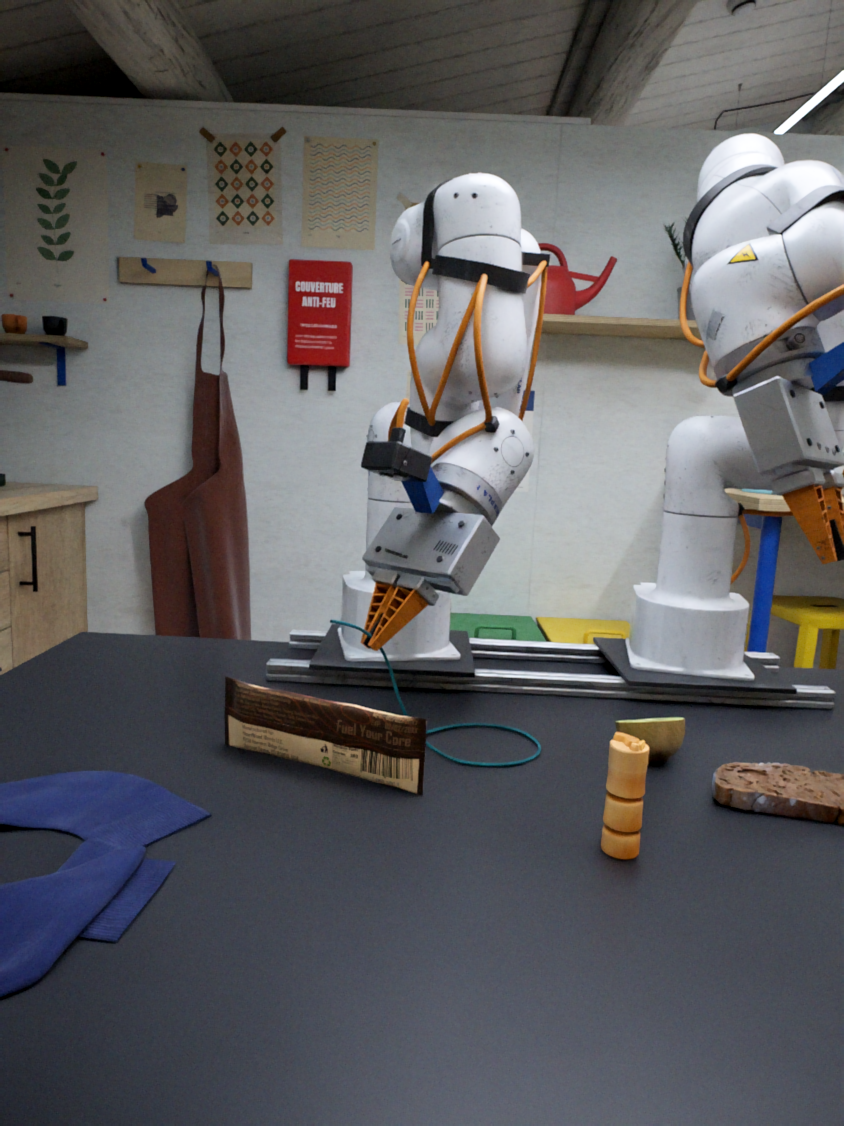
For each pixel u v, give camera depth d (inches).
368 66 100.13
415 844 19.51
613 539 88.30
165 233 83.62
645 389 85.62
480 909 16.90
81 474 87.95
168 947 15.20
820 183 22.01
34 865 17.81
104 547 89.24
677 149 81.69
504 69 108.80
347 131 81.85
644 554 88.52
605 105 110.30
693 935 16.33
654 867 18.94
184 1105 11.65
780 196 23.33
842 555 22.34
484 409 25.53
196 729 26.38
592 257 83.51
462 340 26.17
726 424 31.52
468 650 34.28
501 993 14.34
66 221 83.59
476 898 17.31
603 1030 13.54
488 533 24.79
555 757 25.39
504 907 17.02
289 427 86.80
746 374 22.08
